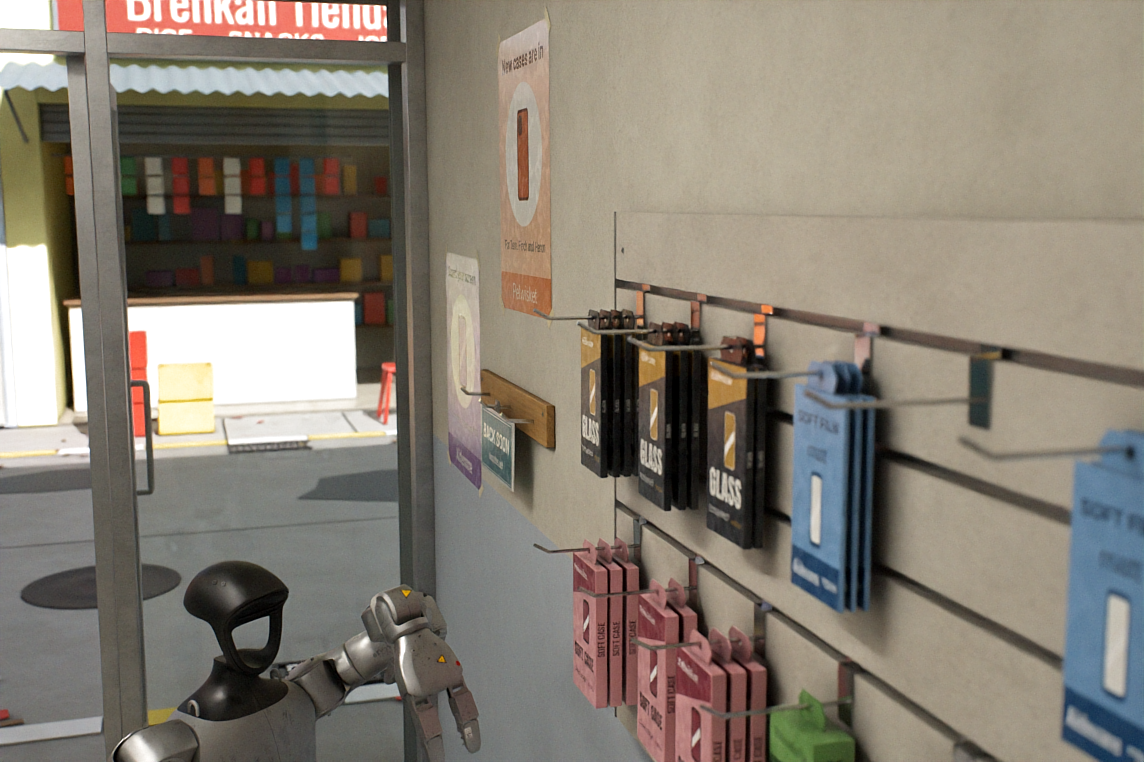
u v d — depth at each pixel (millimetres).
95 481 3047
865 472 1058
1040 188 890
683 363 1398
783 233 1228
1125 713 759
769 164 1294
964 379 954
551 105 2034
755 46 1314
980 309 931
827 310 1151
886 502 1068
